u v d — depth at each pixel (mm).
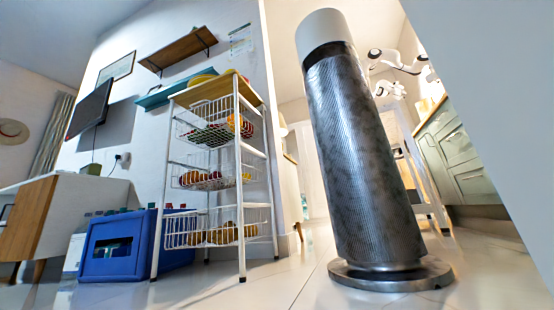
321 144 632
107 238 843
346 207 525
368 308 348
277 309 384
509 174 73
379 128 581
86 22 2406
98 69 2250
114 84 1981
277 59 3325
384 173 516
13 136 2621
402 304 348
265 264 759
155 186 1301
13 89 2774
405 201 505
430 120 1597
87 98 1833
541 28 57
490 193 1118
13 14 2233
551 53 56
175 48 1525
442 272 418
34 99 2949
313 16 761
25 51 2676
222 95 1002
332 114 612
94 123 1586
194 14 1797
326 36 707
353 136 561
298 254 871
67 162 1859
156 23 2040
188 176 806
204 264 895
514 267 451
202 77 981
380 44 3267
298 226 1261
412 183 2712
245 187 1037
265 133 1045
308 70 727
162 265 815
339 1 2510
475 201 1270
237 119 777
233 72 856
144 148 1472
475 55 79
